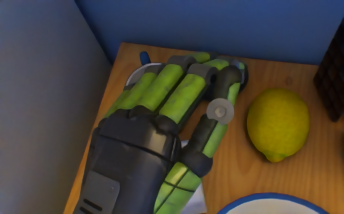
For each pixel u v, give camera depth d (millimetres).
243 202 448
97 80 631
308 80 520
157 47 575
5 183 435
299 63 534
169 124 211
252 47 558
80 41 551
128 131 219
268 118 434
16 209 466
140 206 205
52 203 551
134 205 205
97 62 620
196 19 524
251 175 477
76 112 574
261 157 485
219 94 216
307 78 521
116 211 207
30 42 436
